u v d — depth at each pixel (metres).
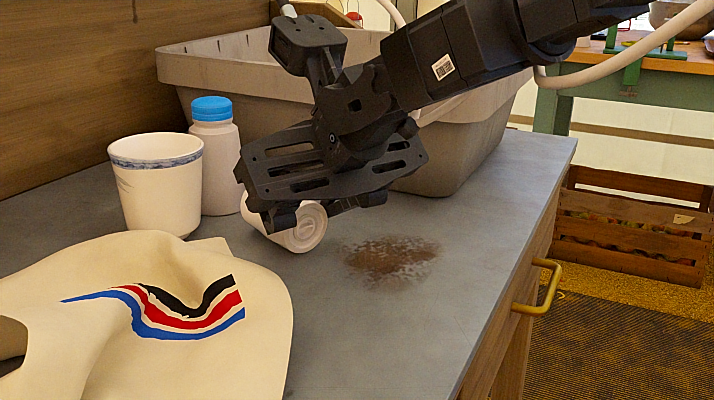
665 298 2.062
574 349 1.792
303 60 0.453
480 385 0.544
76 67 0.702
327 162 0.460
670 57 1.795
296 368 0.406
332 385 0.391
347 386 0.391
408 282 0.511
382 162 0.482
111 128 0.765
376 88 0.375
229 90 0.699
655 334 1.872
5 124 0.636
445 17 0.290
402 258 0.549
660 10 2.145
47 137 0.684
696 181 2.646
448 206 0.660
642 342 1.832
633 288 2.117
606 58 1.863
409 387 0.391
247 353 0.380
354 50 0.949
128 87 0.778
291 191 0.437
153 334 0.434
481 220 0.629
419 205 0.661
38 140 0.675
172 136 0.584
